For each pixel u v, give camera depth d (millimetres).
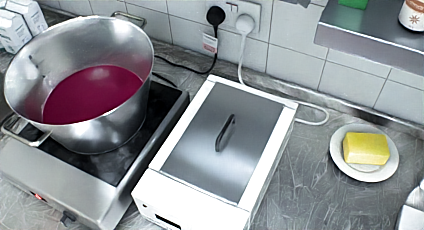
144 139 854
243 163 767
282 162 918
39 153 844
